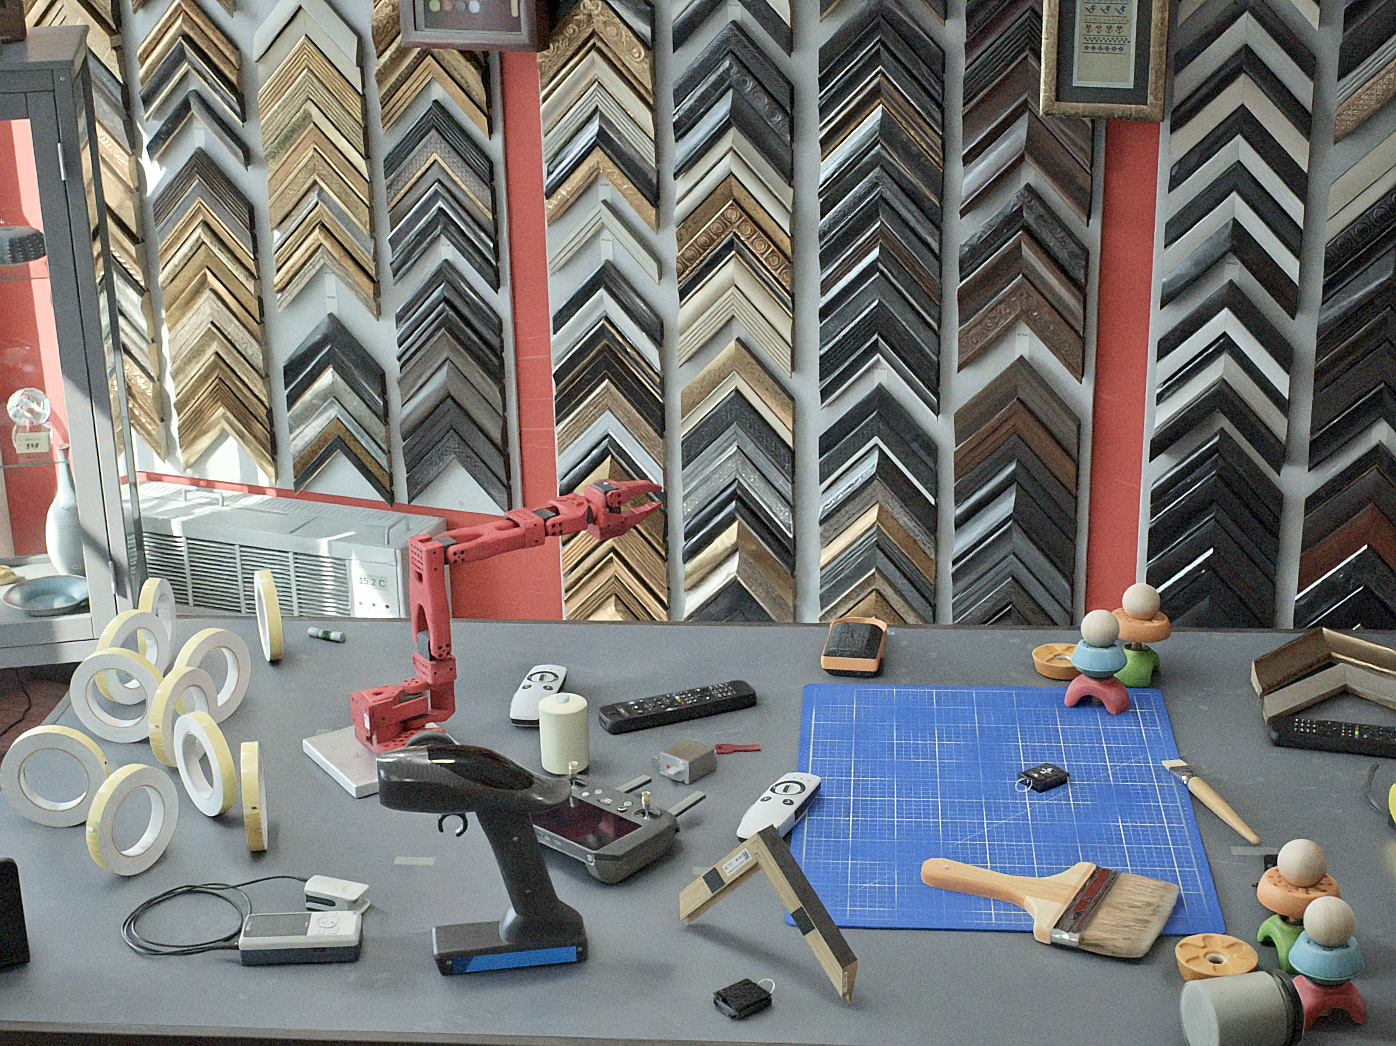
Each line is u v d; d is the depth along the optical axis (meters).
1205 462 3.832
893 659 2.953
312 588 4.446
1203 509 3.853
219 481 4.690
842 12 3.823
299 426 4.523
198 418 4.612
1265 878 2.227
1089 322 3.841
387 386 4.435
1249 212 3.649
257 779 2.441
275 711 2.846
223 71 4.309
